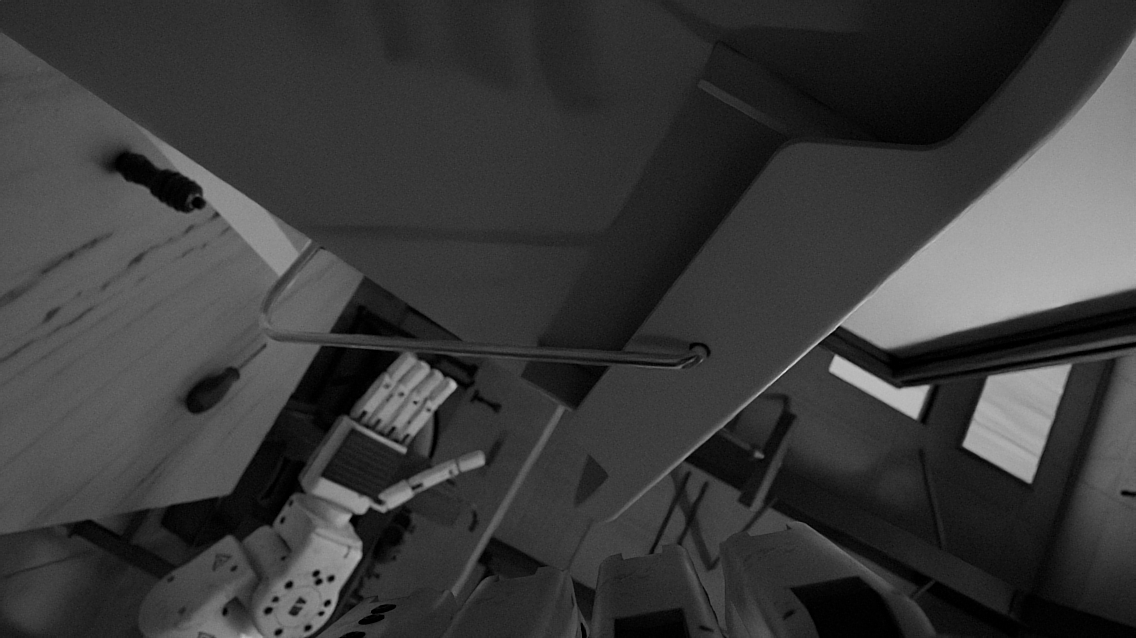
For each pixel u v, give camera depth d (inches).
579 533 272.29
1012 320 40.14
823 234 6.63
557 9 7.19
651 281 9.14
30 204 16.00
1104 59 5.04
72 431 22.85
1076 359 37.27
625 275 9.25
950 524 294.53
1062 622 231.76
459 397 274.90
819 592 3.33
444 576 193.06
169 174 18.14
